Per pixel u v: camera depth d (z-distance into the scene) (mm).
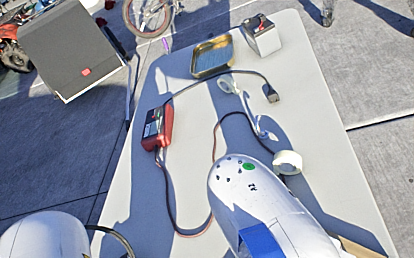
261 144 755
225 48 1155
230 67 1062
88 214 1970
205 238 644
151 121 941
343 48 2107
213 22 3228
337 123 717
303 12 2642
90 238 1815
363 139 1558
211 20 3283
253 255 249
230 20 3100
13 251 270
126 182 860
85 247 300
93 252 737
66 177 2329
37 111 3390
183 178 785
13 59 4362
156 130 897
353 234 541
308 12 2609
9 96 4068
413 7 1838
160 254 661
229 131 839
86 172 2275
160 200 765
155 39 3533
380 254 490
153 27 3816
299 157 640
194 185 754
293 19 1116
